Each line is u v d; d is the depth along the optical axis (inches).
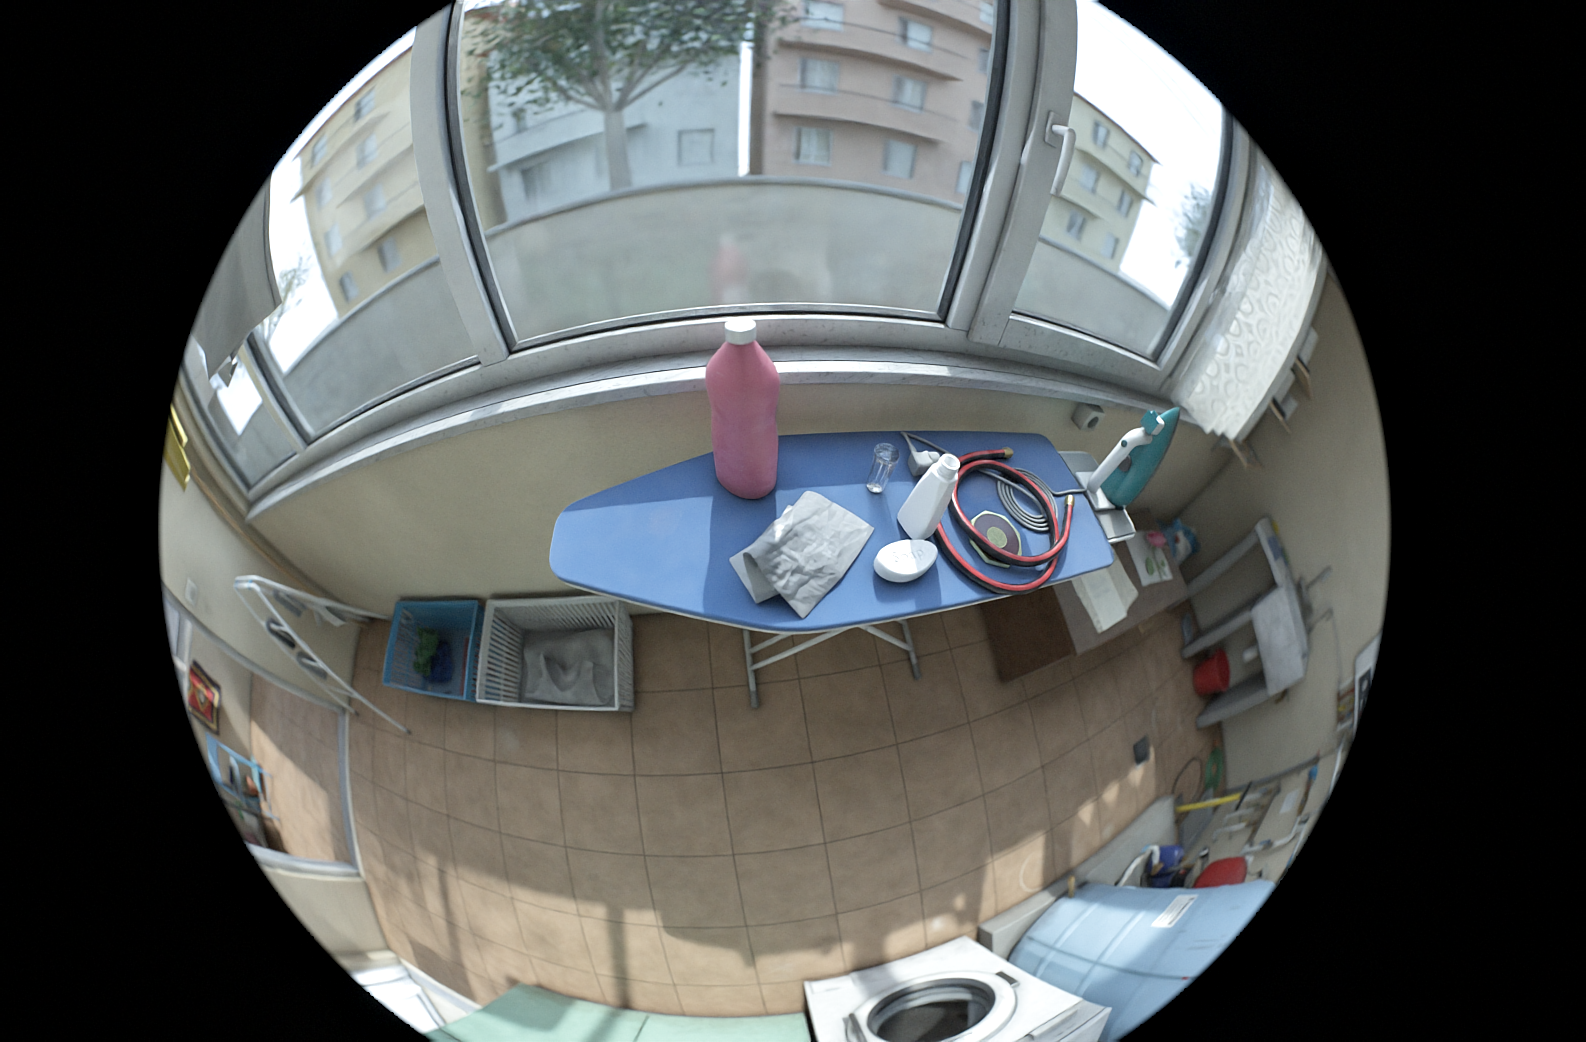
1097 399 24.86
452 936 15.69
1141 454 19.49
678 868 33.94
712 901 31.45
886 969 22.85
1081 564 20.59
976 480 24.07
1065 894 23.72
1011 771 40.78
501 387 21.32
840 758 43.48
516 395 20.65
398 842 23.64
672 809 38.69
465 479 25.31
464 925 18.71
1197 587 44.81
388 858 20.18
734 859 35.34
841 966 25.02
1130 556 40.25
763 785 41.31
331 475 17.53
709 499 22.26
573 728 43.32
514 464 25.42
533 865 30.36
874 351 23.68
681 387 21.43
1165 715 40.85
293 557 25.42
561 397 20.29
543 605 47.83
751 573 17.91
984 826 36.48
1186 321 17.85
